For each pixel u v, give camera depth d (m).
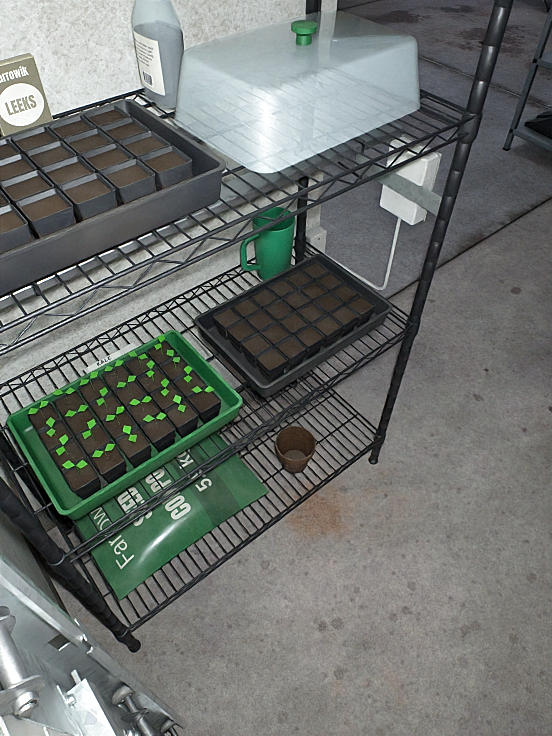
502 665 1.298
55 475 0.927
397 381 1.347
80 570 1.443
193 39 0.900
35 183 0.586
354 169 0.714
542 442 1.724
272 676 1.281
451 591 1.416
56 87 0.807
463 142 0.860
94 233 0.562
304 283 1.190
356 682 1.274
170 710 1.021
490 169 2.849
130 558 1.223
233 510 1.329
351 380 1.887
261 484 1.382
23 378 1.114
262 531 1.385
